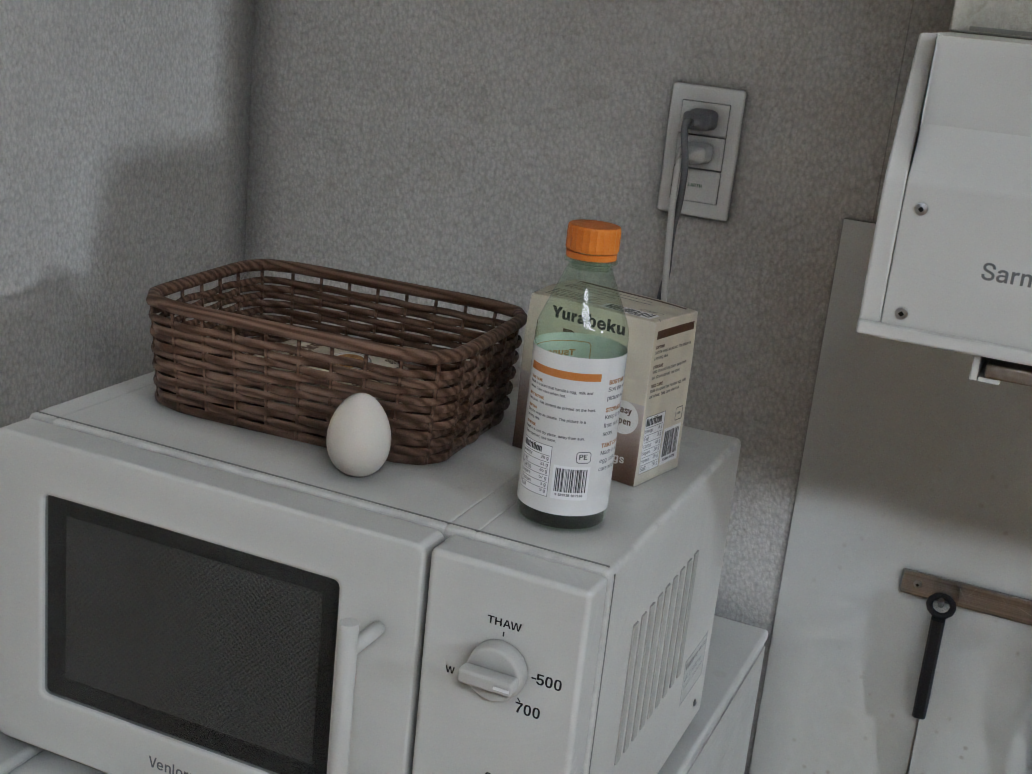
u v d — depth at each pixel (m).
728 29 1.240
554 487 0.843
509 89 1.339
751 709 1.330
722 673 1.233
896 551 1.286
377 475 0.914
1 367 1.204
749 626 1.329
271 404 0.957
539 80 1.324
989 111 0.711
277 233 1.487
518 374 1.408
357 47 1.395
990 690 1.281
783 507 1.325
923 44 0.732
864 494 1.286
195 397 0.979
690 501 0.950
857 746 1.348
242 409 0.967
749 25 1.231
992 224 0.712
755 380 1.306
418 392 0.919
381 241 1.437
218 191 1.442
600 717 0.848
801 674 1.354
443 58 1.360
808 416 1.293
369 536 0.831
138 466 0.895
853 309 1.250
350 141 1.424
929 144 0.723
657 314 0.927
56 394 1.276
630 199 1.315
